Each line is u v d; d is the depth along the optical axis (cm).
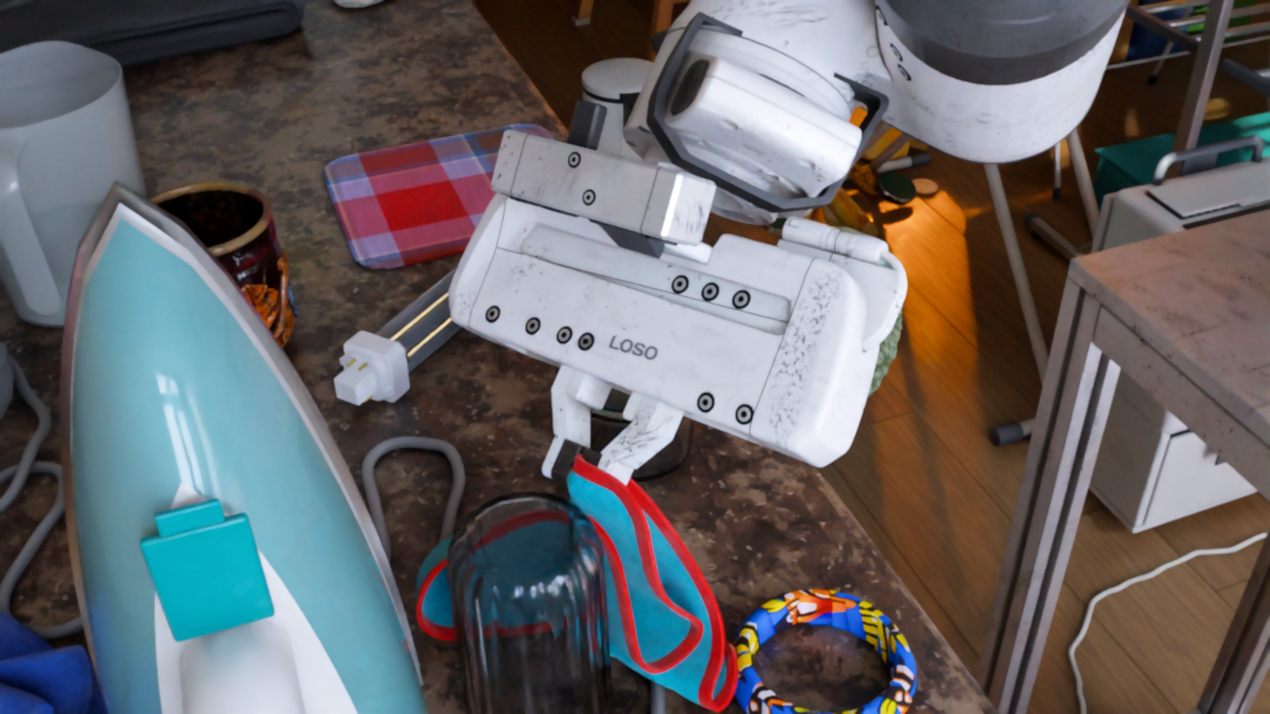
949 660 57.7
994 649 119.7
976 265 249.2
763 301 49.6
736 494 66.7
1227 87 312.9
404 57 112.3
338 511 42.2
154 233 36.5
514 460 69.1
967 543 188.7
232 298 39.5
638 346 51.6
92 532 37.6
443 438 70.7
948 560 186.0
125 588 37.1
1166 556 185.7
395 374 72.0
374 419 72.1
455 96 105.7
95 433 35.9
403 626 50.6
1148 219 166.9
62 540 64.6
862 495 197.4
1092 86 50.7
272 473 37.8
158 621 37.1
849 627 58.8
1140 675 168.4
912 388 218.6
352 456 69.6
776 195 52.9
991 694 122.0
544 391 73.9
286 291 74.5
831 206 255.0
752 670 54.8
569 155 47.9
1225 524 190.8
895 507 195.2
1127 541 188.4
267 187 93.8
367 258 85.3
